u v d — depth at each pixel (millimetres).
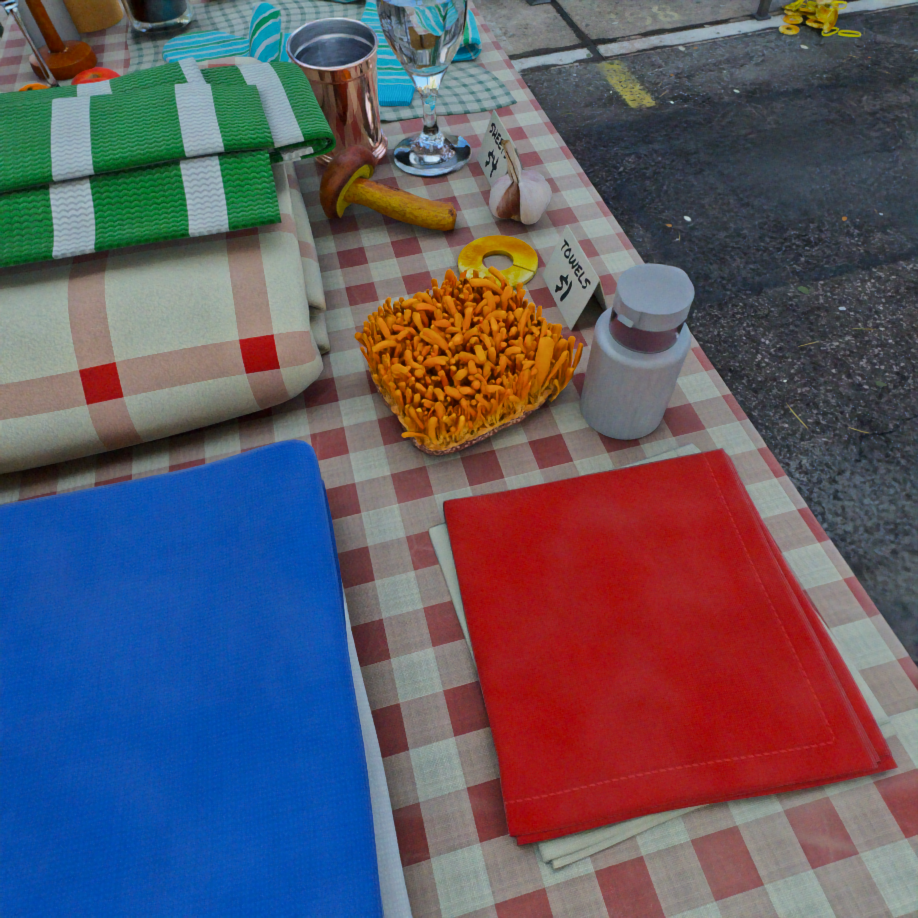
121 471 448
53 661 320
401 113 709
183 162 449
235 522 351
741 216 1769
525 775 322
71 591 341
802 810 319
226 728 293
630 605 373
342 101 586
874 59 2233
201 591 334
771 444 1335
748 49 2308
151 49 814
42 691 312
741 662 353
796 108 2074
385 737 344
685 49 2326
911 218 1738
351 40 609
